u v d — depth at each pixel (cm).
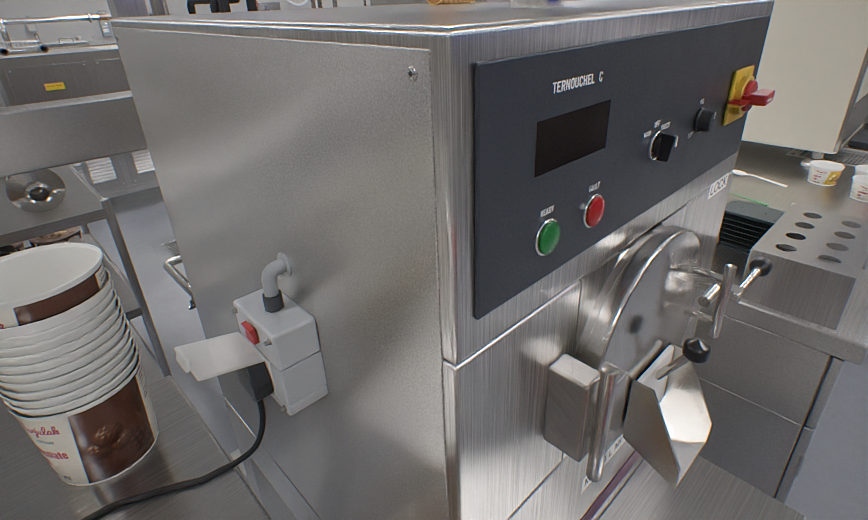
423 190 31.8
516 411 45.5
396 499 52.7
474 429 40.9
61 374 49.6
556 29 32.7
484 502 46.5
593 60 36.2
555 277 43.1
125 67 74.4
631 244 53.7
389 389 45.1
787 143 153.2
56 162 101.0
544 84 32.9
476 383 38.9
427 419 41.7
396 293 38.5
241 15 61.7
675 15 44.4
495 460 45.4
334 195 40.5
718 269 98.8
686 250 57.0
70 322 48.5
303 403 54.8
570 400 46.6
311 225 45.6
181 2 643.7
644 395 55.6
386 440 49.4
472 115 29.4
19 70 297.9
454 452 40.5
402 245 35.7
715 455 102.7
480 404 40.4
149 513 53.1
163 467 58.3
